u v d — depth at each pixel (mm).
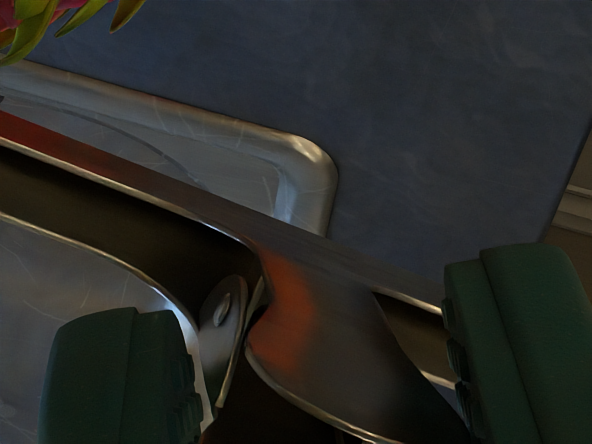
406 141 551
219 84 552
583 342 123
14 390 962
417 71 521
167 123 571
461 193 566
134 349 133
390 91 532
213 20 526
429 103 532
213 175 600
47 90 573
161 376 128
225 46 535
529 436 112
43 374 969
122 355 131
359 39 516
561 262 135
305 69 534
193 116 565
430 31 505
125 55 552
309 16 513
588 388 116
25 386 964
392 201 580
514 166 547
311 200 586
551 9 484
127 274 975
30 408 957
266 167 588
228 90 553
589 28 486
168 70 553
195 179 606
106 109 573
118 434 121
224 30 529
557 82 509
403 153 557
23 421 952
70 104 577
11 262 987
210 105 562
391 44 514
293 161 570
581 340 124
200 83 554
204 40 536
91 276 983
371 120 547
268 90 548
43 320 984
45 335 982
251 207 610
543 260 135
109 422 123
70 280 985
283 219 603
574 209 1768
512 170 549
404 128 546
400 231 593
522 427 113
